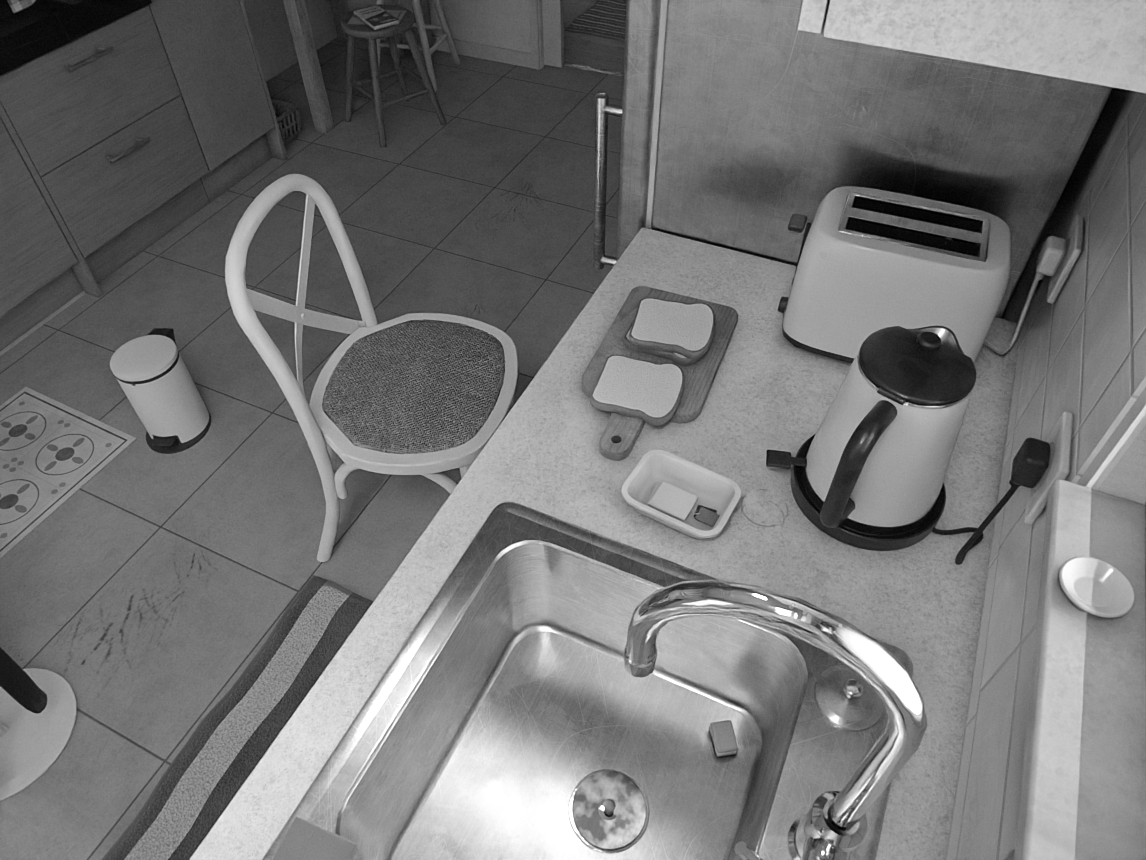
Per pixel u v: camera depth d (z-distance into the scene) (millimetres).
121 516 2098
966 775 733
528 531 956
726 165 1245
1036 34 529
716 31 1113
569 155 3333
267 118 3176
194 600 1924
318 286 2754
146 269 2837
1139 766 530
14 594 1940
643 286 1247
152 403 2133
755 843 733
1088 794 519
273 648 1826
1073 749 539
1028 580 749
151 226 2912
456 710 939
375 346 1842
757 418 1079
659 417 1040
